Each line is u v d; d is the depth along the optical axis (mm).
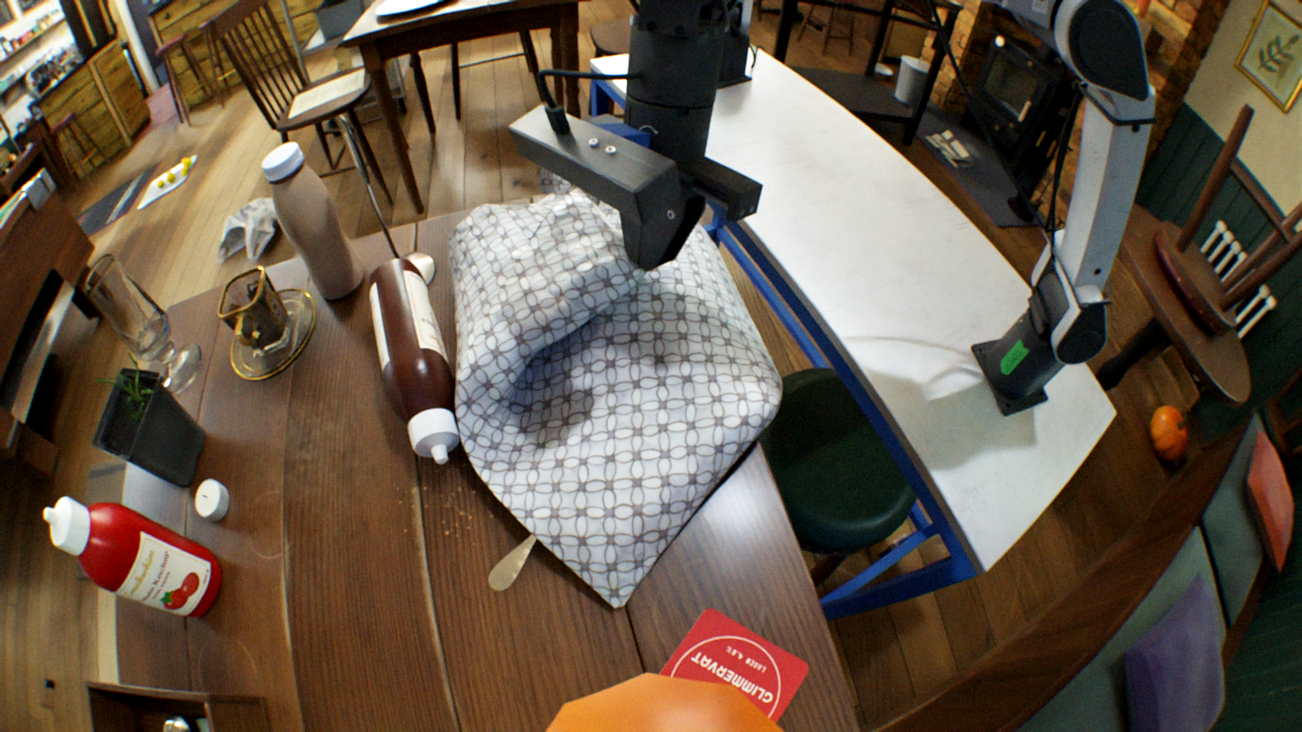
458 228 440
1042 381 391
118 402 293
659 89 263
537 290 370
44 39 1411
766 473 385
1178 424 1034
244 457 370
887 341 463
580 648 310
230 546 322
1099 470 1115
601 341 389
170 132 2437
